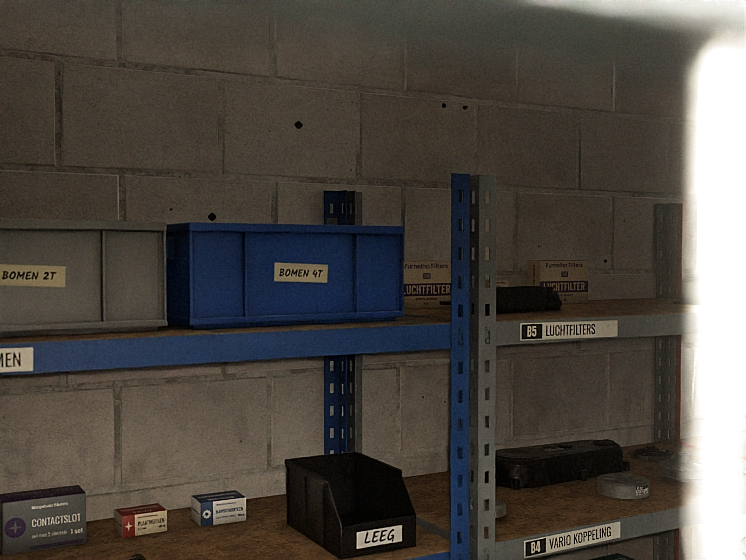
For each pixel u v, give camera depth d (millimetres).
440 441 2198
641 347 2523
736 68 89
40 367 1260
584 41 85
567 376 2388
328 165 2030
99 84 1783
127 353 1318
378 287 1624
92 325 1367
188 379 1893
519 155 2291
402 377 2141
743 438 2584
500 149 2262
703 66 96
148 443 1850
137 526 1689
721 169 89
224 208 1915
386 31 81
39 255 1339
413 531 1625
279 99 1969
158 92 1840
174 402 1874
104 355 1302
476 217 1619
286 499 1940
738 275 89
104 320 1376
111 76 1793
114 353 1309
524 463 2039
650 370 2535
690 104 2583
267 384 1980
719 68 89
